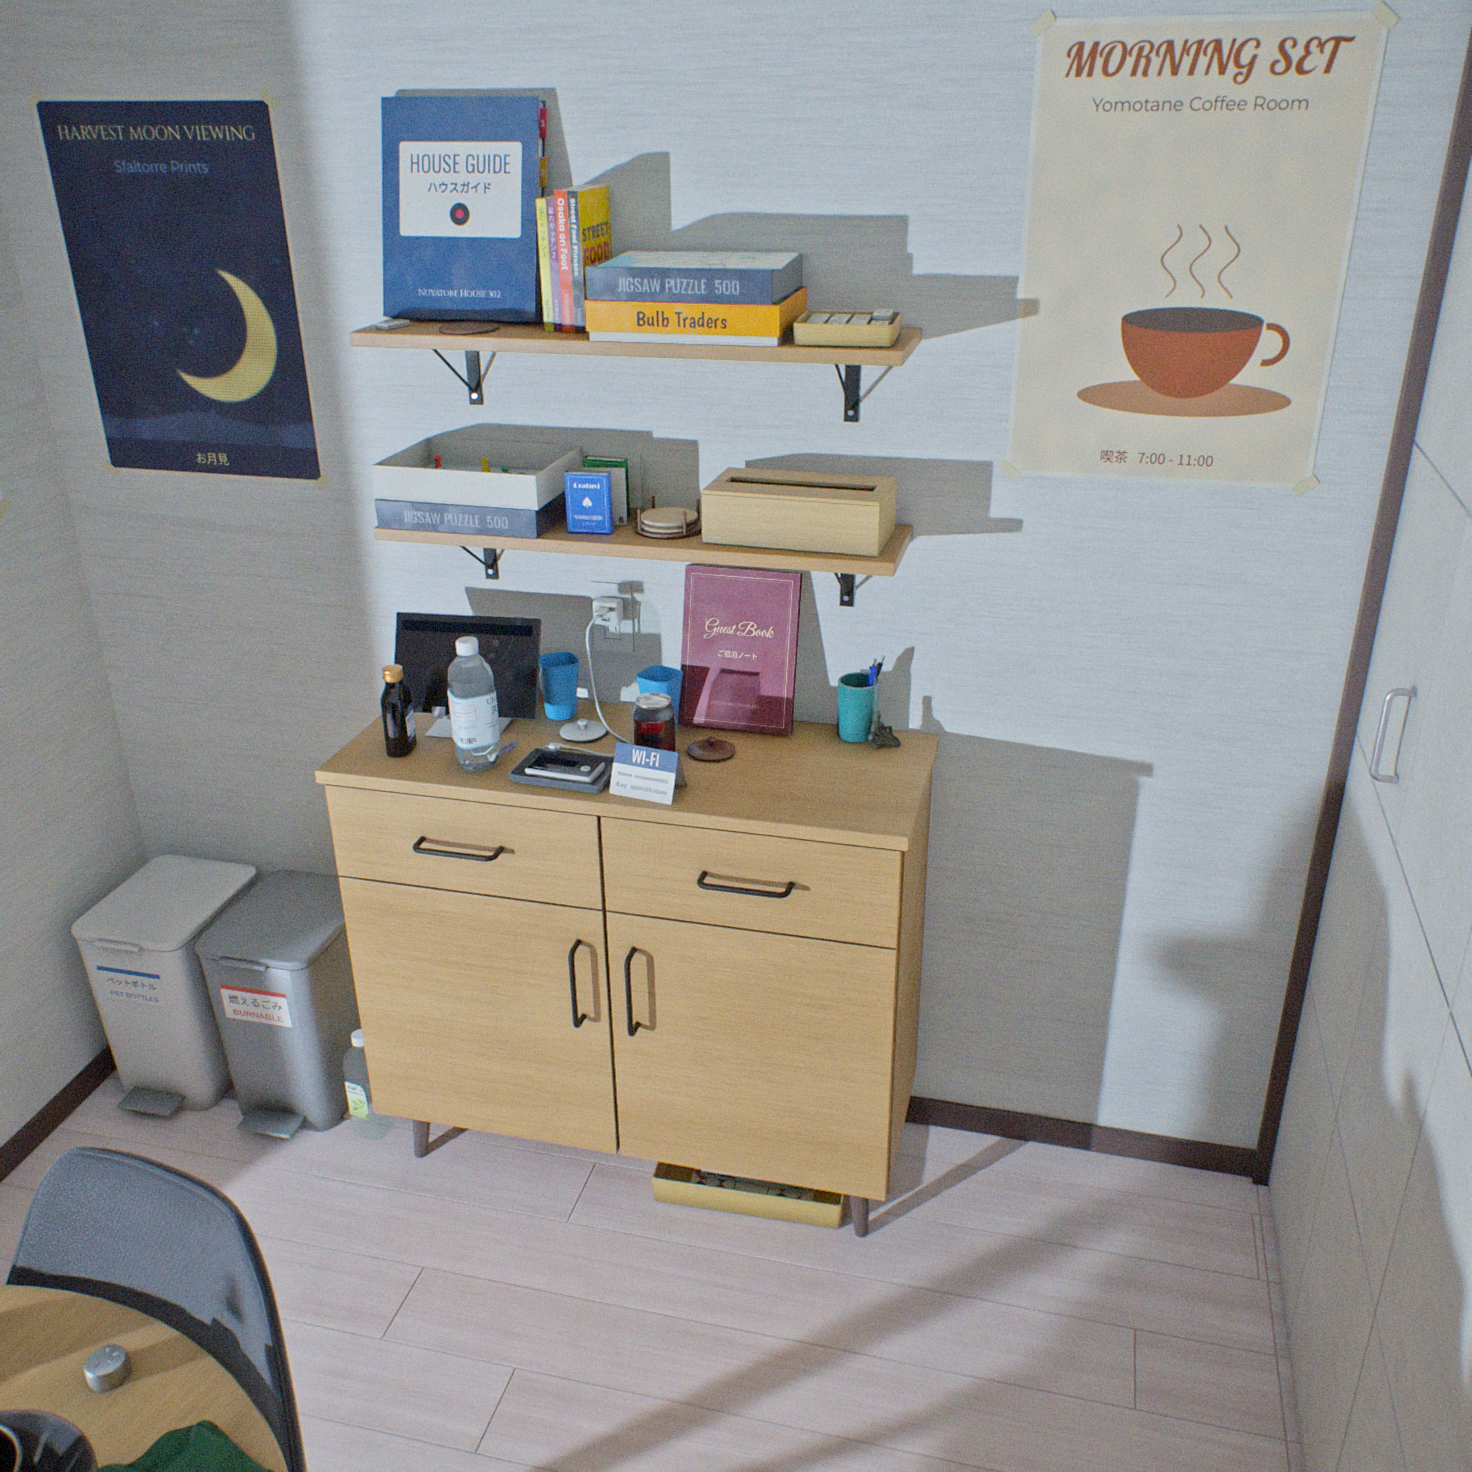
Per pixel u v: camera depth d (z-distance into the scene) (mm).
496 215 2024
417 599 2402
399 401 2256
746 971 2115
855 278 2000
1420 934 1602
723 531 2035
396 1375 2110
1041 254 1924
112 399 2386
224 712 2608
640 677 2239
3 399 2326
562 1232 2364
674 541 2062
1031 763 2245
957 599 2161
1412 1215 1524
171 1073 2619
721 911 2080
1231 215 1847
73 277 2308
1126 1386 2078
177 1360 1267
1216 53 1775
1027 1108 2529
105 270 2288
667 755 2043
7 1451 1093
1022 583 2125
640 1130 2303
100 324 2332
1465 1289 1324
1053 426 2016
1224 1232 2348
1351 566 1996
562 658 2322
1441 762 1585
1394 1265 1577
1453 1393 1330
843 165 1941
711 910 2084
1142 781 2211
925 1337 2161
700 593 2236
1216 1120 2440
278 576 2453
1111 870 2289
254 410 2327
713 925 2098
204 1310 1302
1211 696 2126
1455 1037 1431
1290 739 2123
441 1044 2334
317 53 2057
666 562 2257
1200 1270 2275
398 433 2280
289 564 2437
